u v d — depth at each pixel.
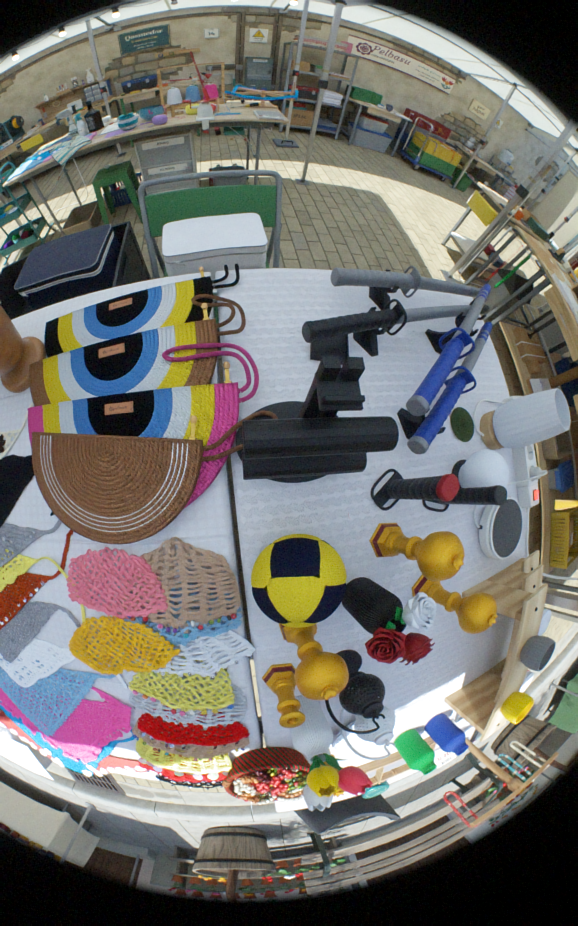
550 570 0.954
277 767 0.268
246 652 0.378
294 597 0.285
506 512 0.399
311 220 1.510
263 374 0.472
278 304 0.501
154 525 0.392
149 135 0.803
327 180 1.653
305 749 0.240
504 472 0.339
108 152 1.786
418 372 0.489
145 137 0.855
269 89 1.288
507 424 0.384
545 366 1.221
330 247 1.456
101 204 1.193
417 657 0.226
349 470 0.374
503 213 0.740
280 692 0.320
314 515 0.433
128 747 0.319
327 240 1.469
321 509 0.435
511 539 0.389
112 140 0.762
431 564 0.262
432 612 0.239
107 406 0.408
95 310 0.473
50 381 0.419
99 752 0.289
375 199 1.635
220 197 0.604
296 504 0.436
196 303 0.466
